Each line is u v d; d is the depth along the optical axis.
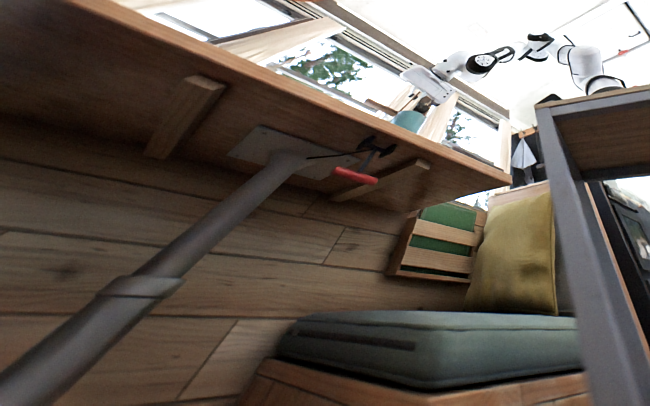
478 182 0.537
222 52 0.306
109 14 0.253
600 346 0.138
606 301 0.155
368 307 0.523
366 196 0.616
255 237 0.479
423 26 1.393
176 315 0.368
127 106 0.360
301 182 0.558
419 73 0.677
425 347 0.254
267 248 0.480
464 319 0.301
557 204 0.224
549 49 0.930
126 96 0.343
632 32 1.537
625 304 0.321
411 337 0.271
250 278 0.440
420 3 1.333
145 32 0.265
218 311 0.394
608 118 0.395
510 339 0.305
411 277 0.600
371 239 0.615
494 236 0.692
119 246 0.374
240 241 0.462
